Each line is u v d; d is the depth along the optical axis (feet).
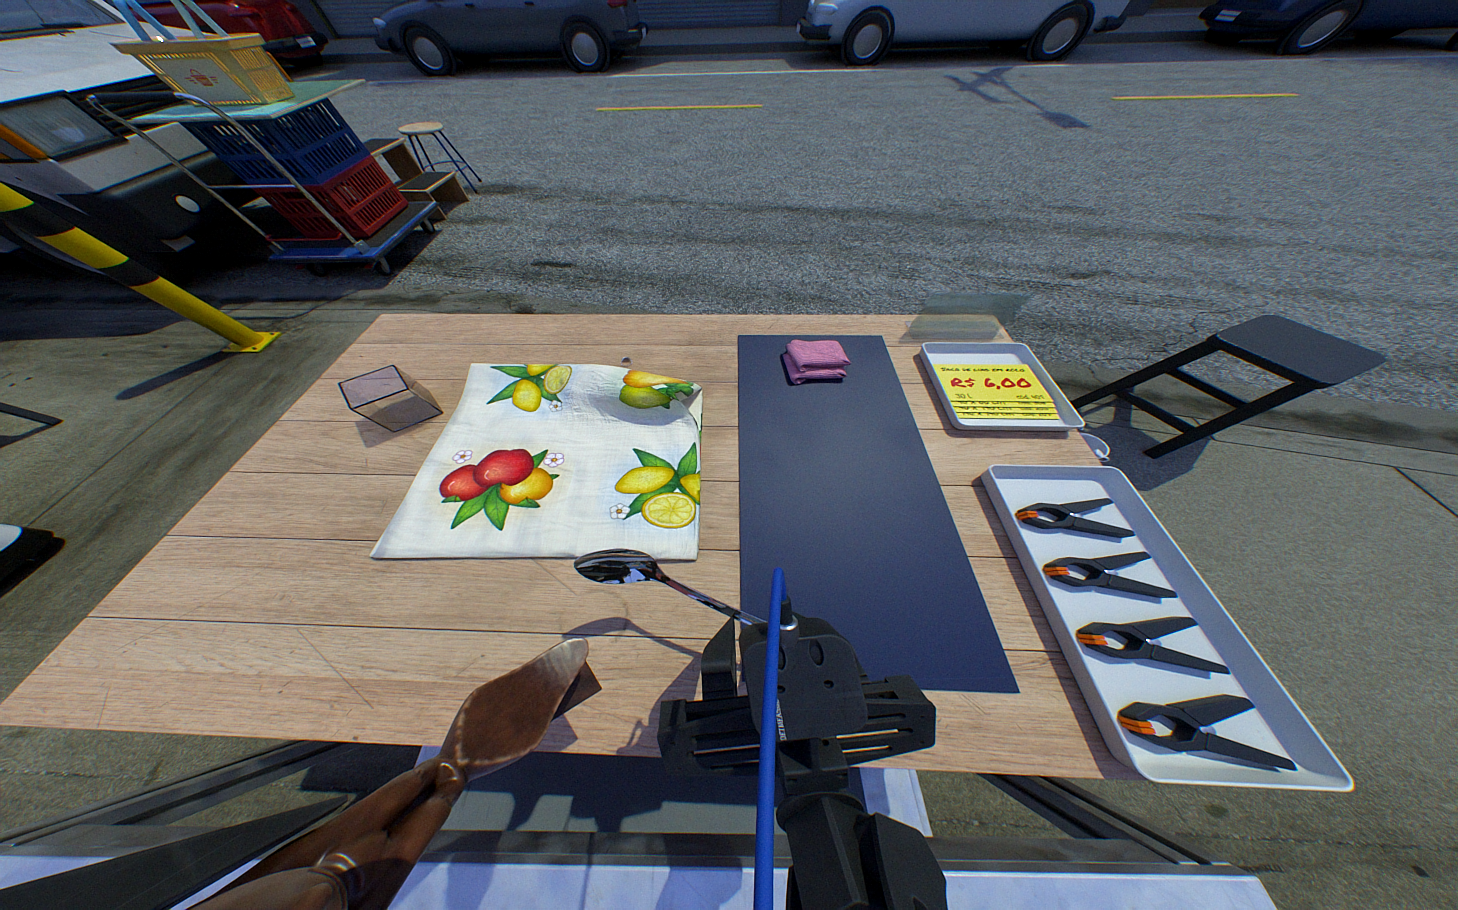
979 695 1.128
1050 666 1.169
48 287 7.175
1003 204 8.490
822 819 0.512
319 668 1.211
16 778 2.771
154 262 6.286
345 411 1.911
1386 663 3.014
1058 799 1.245
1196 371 5.088
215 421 4.932
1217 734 1.051
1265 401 3.381
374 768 2.760
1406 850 2.401
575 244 7.769
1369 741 2.727
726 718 0.634
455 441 1.740
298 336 6.035
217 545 1.479
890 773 2.344
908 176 9.659
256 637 1.272
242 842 0.231
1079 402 4.617
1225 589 3.383
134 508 4.154
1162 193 8.661
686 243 7.685
